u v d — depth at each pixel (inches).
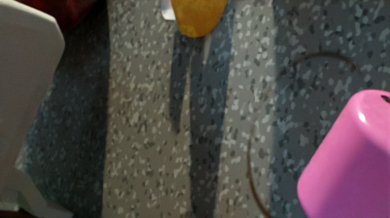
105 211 16.73
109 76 17.63
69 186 17.91
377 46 12.41
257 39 14.41
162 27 16.57
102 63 17.93
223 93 14.79
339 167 9.40
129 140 16.62
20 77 14.90
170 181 15.39
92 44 18.40
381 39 12.38
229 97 14.65
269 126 13.76
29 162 19.40
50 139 18.90
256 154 13.85
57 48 15.21
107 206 16.71
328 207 9.45
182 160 15.26
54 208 16.53
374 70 12.36
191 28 15.32
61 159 18.38
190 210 14.80
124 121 16.88
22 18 14.65
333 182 9.44
